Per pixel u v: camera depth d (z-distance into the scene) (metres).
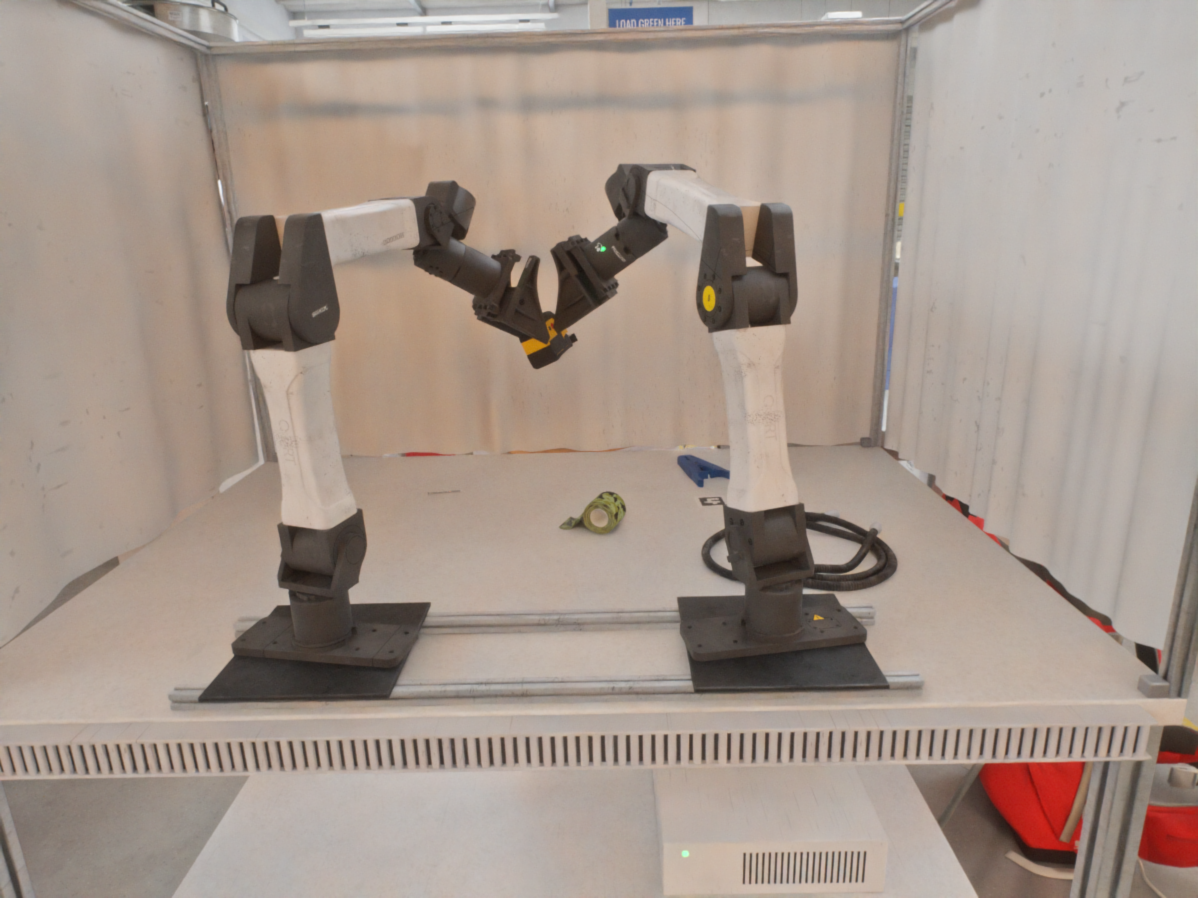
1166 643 0.772
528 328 1.069
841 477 1.453
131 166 1.257
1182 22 0.778
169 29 1.306
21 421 1.012
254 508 1.386
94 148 1.147
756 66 1.461
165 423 1.342
